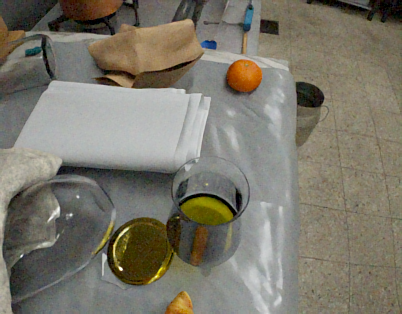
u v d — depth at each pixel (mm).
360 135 1540
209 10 855
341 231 1223
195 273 276
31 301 252
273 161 349
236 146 365
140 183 329
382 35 2209
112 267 268
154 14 676
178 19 688
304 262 1145
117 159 286
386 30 2276
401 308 1027
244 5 882
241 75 395
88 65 446
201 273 277
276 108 400
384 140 1527
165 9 691
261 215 308
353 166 1420
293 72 1817
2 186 211
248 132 378
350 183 1363
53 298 256
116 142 292
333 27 2177
